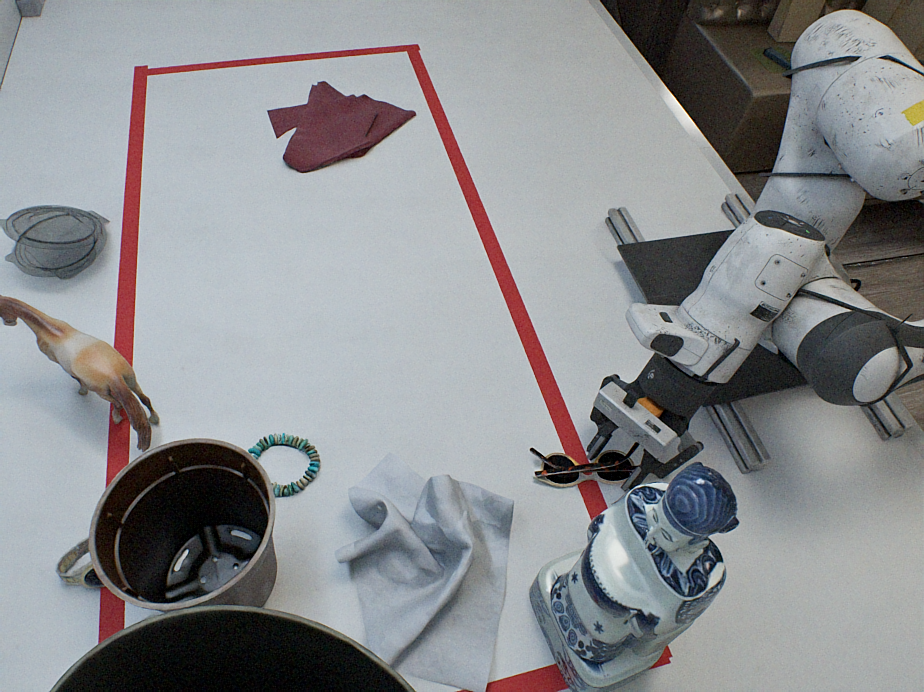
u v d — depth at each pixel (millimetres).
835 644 717
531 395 891
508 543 763
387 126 1210
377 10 1491
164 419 834
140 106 1222
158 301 947
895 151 619
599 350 944
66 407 834
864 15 717
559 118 1280
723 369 698
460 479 811
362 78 1320
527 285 1010
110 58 1314
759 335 698
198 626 432
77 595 699
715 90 2394
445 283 1002
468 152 1197
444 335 943
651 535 488
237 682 521
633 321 712
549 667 687
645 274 990
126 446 807
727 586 750
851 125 655
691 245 1034
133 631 409
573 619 634
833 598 748
